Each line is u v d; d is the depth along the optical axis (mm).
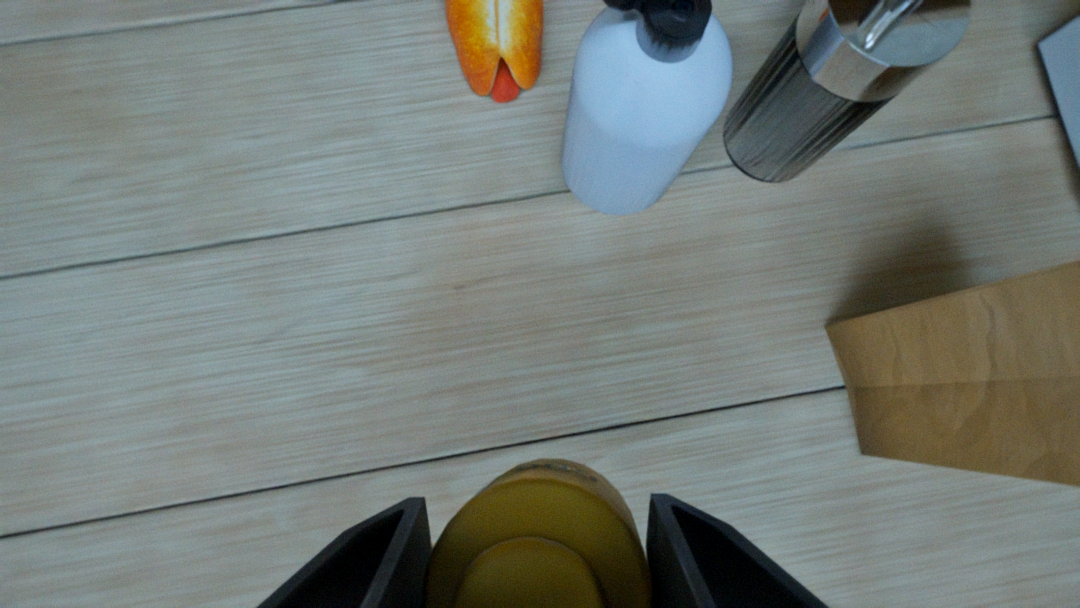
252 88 408
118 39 409
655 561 113
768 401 392
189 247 394
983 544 382
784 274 402
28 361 377
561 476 121
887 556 379
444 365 386
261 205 397
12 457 369
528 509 114
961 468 299
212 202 396
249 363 382
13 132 398
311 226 397
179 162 399
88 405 375
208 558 364
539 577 97
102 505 367
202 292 387
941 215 412
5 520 364
